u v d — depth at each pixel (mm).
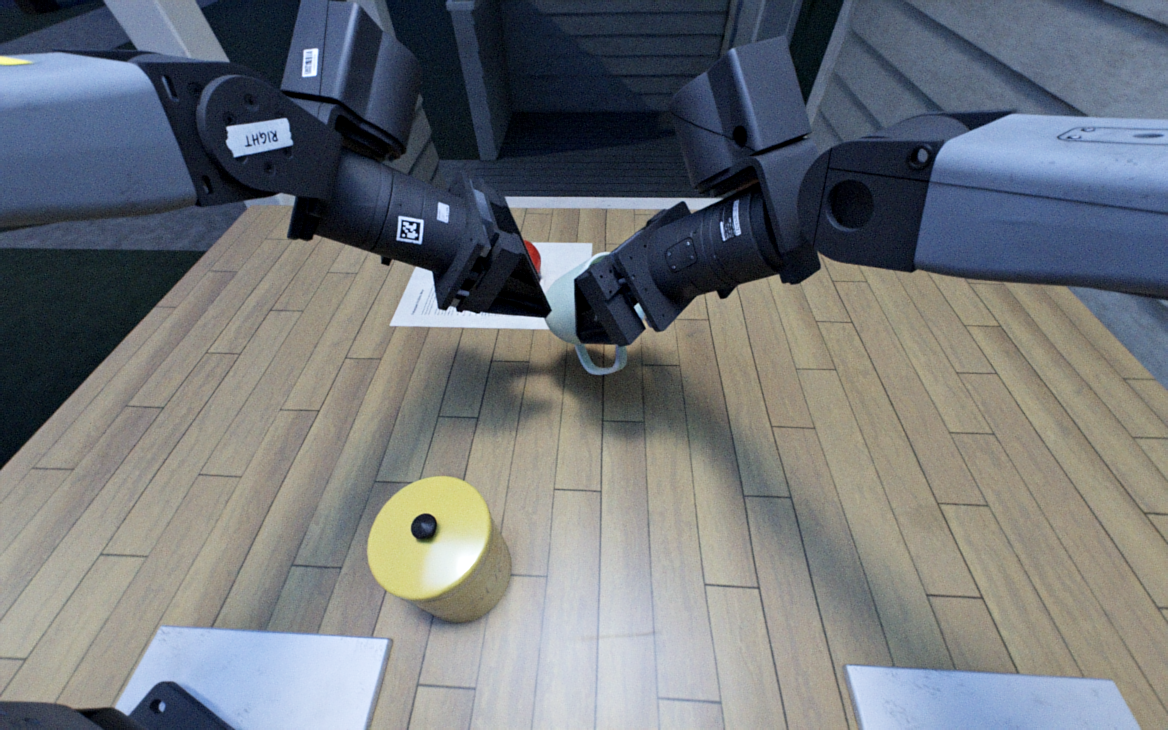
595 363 588
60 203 152
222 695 361
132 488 489
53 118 145
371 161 287
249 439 526
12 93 137
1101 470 480
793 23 2137
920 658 377
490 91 2621
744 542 440
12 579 432
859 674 361
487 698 365
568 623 398
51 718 218
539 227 788
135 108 164
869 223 201
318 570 431
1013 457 491
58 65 155
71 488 491
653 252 333
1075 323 616
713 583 417
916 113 1057
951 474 480
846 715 354
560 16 2791
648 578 421
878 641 385
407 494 348
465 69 2414
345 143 290
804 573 421
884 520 451
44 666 386
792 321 630
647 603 407
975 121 192
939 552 430
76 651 392
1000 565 422
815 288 673
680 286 329
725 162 262
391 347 614
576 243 756
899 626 392
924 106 1035
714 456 499
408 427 532
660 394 555
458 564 314
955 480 476
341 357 604
